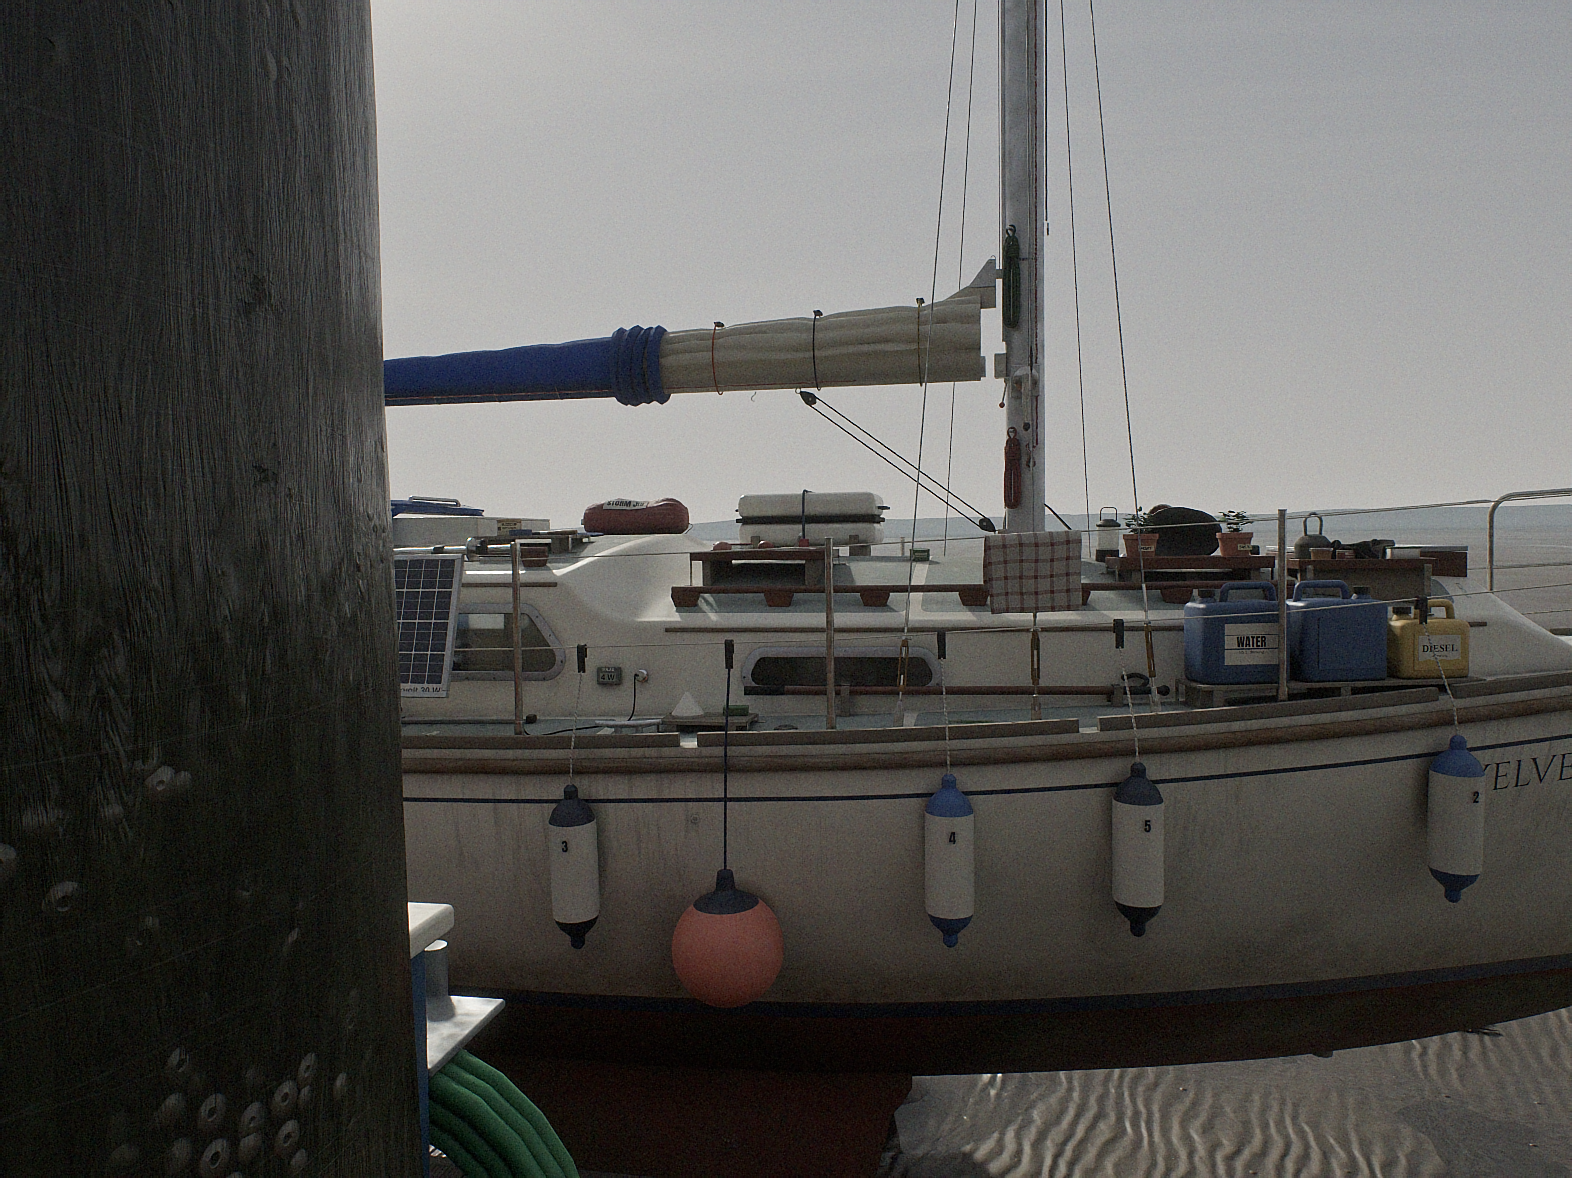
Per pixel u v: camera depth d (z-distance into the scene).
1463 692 3.413
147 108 0.243
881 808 3.319
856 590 3.902
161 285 0.245
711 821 3.387
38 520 0.222
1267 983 3.695
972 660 3.734
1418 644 3.491
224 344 0.262
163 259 0.246
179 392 0.249
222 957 0.260
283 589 0.278
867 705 3.757
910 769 3.303
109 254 0.233
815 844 3.356
